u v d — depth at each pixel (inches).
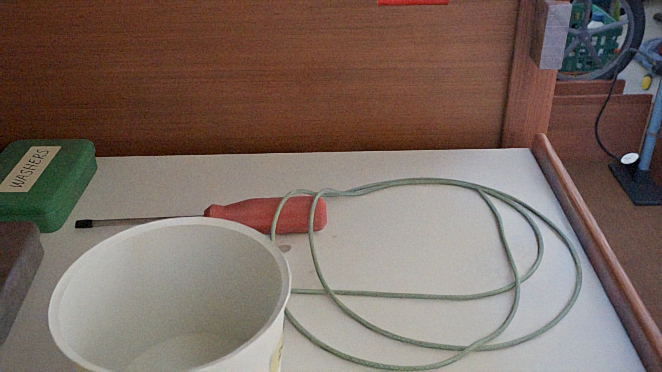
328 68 25.21
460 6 23.93
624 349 16.90
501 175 24.10
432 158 25.21
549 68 23.34
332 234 21.29
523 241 20.79
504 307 18.30
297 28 24.33
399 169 24.58
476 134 26.84
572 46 84.73
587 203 81.31
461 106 26.14
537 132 26.28
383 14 24.07
